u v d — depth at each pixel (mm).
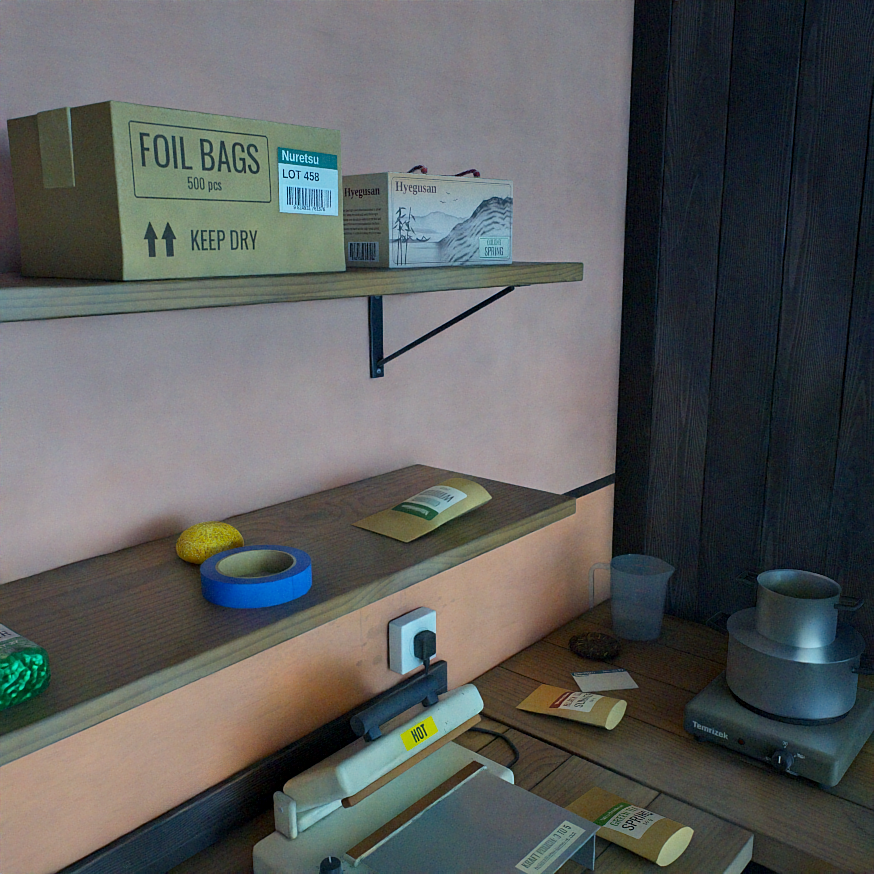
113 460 993
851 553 1607
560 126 1568
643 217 1760
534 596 1727
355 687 1361
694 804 1245
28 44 860
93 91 915
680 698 1530
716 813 1224
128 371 991
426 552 996
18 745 640
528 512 1141
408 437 1373
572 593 1842
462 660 1571
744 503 1725
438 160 1335
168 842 1108
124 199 649
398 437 1355
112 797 1055
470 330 1454
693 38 1634
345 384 1253
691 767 1330
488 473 1550
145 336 1001
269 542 1032
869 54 1449
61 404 937
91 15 903
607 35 1642
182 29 982
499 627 1647
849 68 1472
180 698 1110
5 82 849
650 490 1858
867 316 1520
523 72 1464
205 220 707
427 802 1145
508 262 1081
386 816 1131
